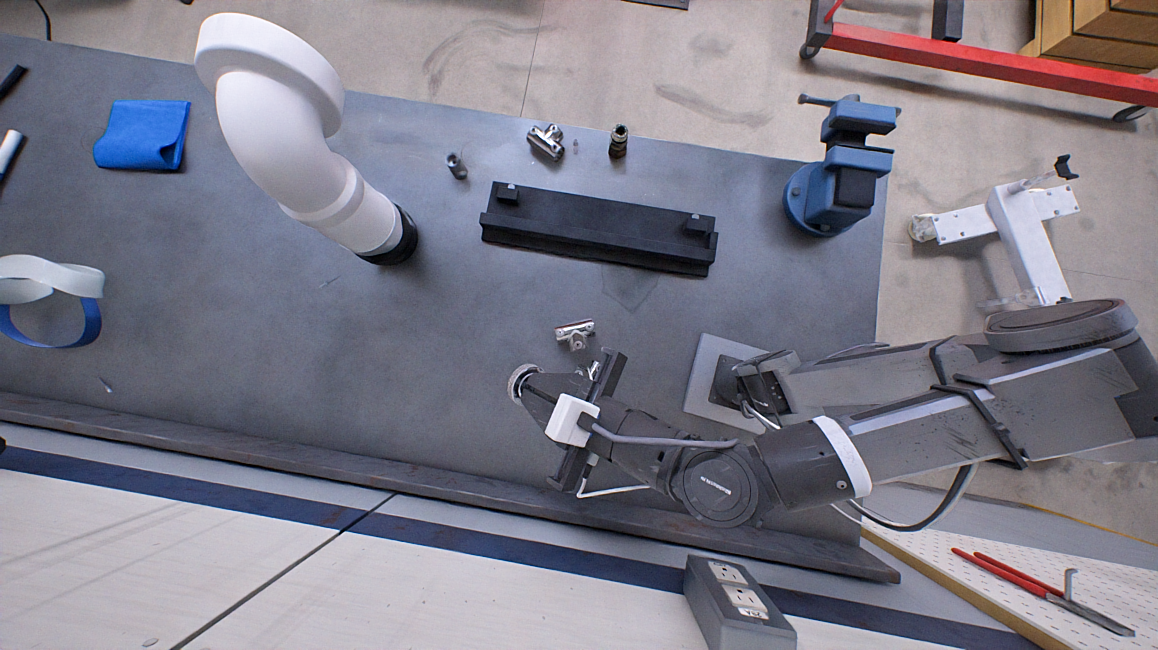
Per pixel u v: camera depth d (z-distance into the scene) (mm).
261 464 559
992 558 634
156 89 723
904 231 1622
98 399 651
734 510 254
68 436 574
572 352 657
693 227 649
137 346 663
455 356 658
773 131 1682
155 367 658
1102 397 210
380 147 706
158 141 692
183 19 1763
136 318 669
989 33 1736
